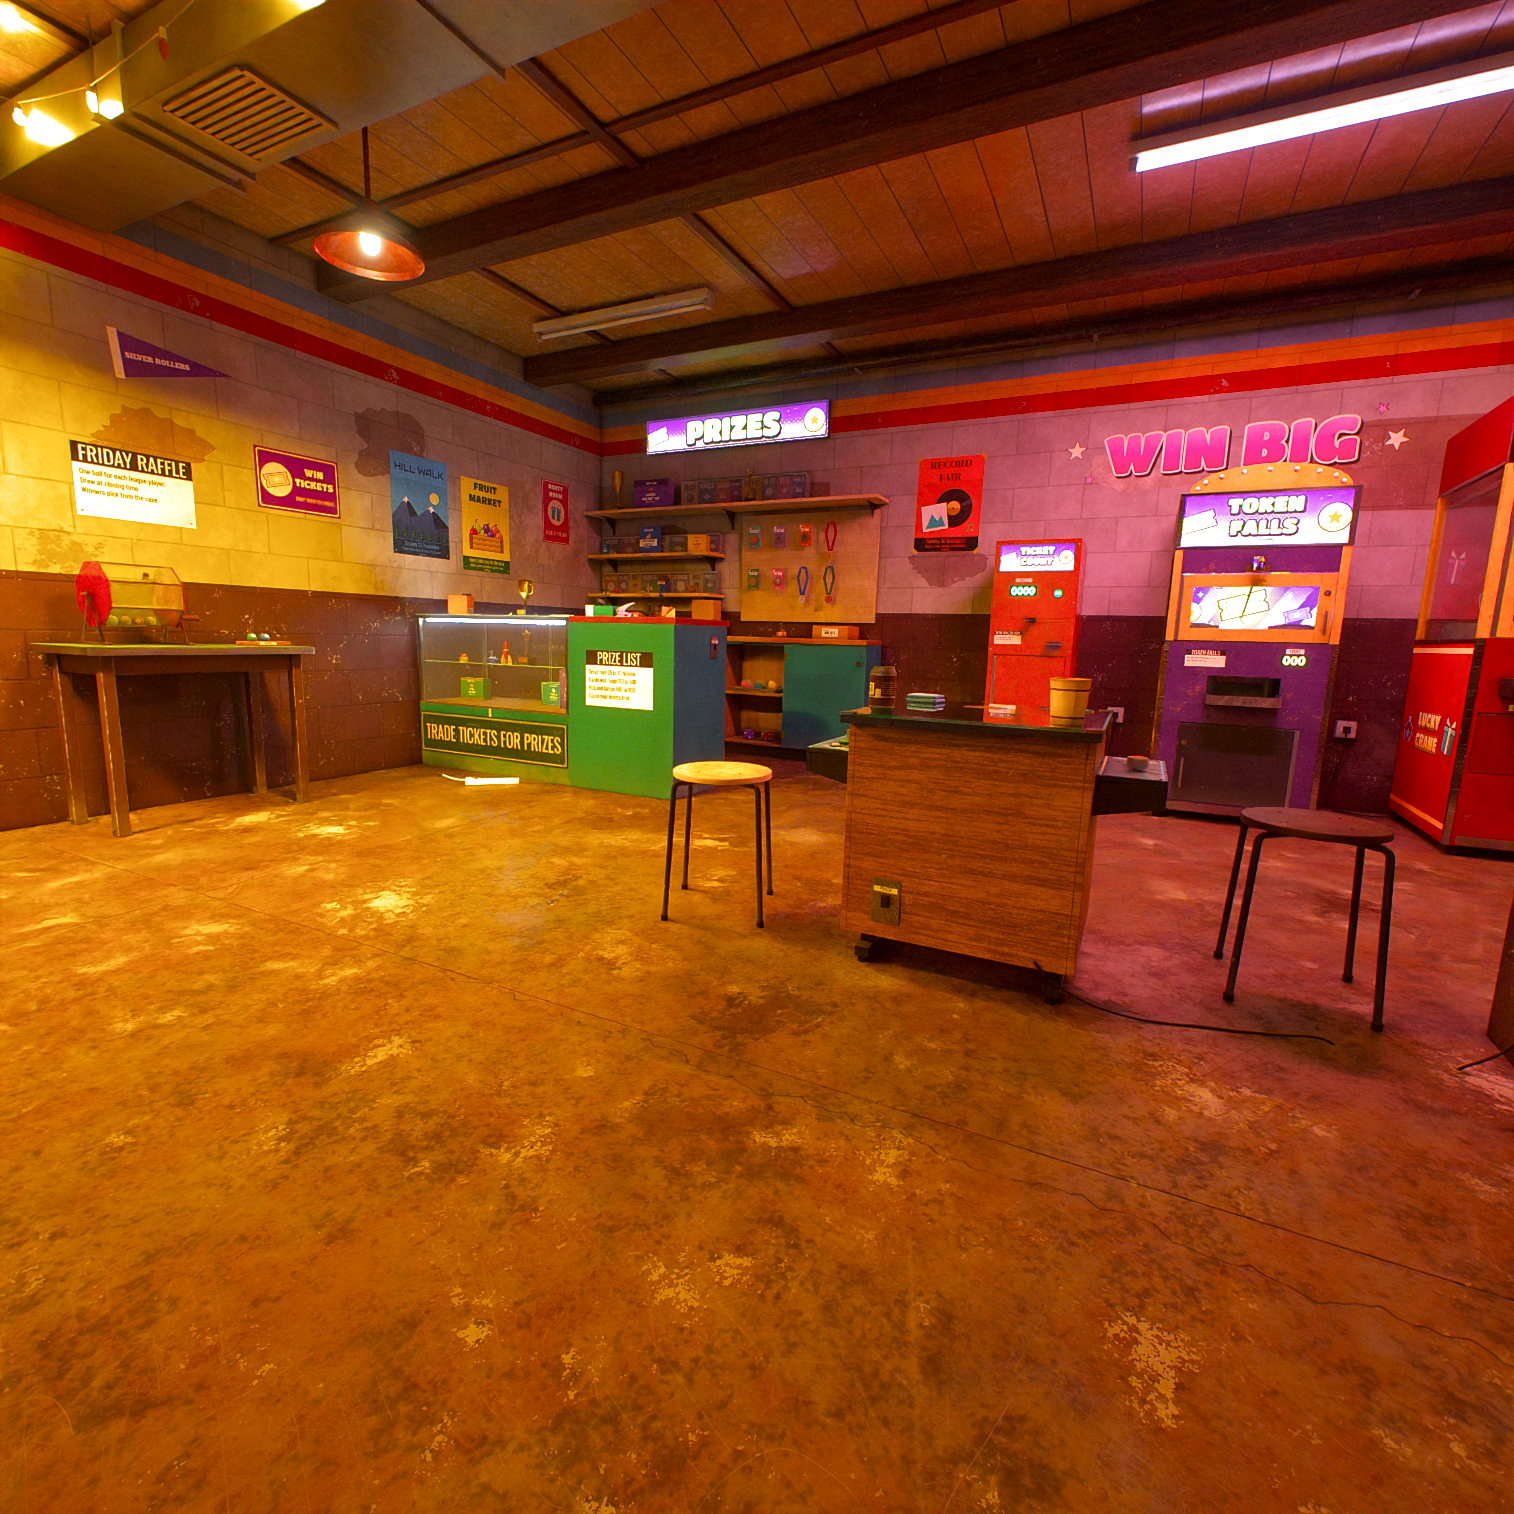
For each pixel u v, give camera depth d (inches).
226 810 139.72
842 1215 45.60
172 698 141.79
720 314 178.36
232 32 85.17
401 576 182.54
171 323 136.01
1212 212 131.25
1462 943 91.32
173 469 138.40
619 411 237.83
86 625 129.26
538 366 208.17
